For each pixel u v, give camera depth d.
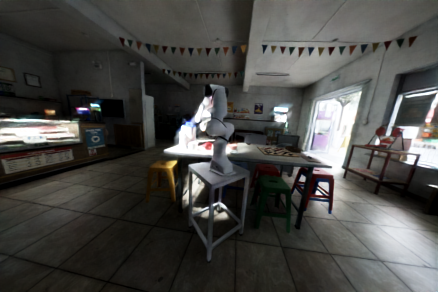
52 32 2.582
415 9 1.609
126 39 2.469
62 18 2.186
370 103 2.490
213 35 2.453
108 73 3.323
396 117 2.147
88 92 3.383
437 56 1.639
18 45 2.866
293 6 1.730
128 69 3.234
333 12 1.766
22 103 3.002
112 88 3.391
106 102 3.455
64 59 3.405
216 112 0.821
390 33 2.041
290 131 5.664
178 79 4.727
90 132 2.198
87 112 2.157
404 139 1.890
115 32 2.240
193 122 5.744
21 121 1.459
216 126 0.788
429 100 1.766
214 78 4.907
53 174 1.786
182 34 2.474
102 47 3.081
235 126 3.372
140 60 3.134
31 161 1.558
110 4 1.870
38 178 1.644
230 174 0.822
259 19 1.693
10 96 2.682
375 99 2.409
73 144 1.971
